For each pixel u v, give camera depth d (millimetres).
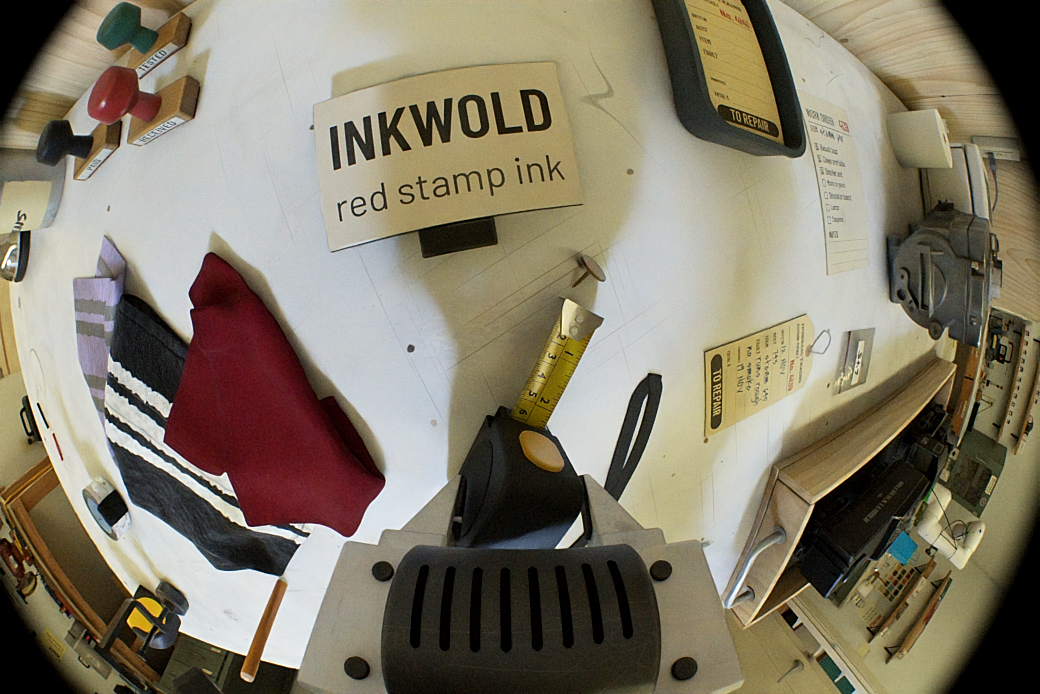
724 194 163
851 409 235
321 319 155
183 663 697
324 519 178
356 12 111
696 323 181
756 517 241
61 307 110
